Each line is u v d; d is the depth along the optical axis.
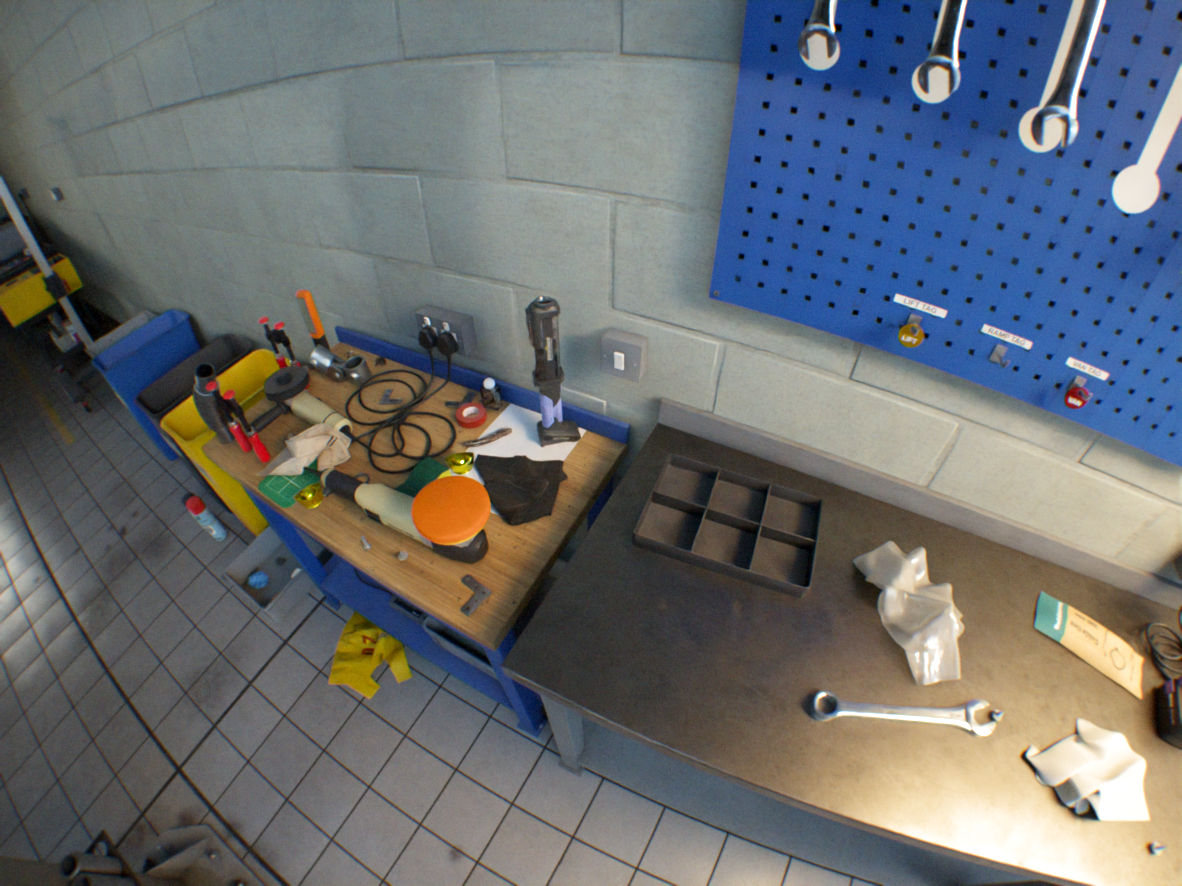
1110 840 0.427
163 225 1.607
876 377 0.772
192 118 1.103
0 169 2.749
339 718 1.349
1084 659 0.632
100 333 2.795
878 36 0.449
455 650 1.338
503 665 0.671
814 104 0.537
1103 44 0.329
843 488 0.927
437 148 0.860
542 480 1.001
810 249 0.667
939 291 0.610
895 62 0.459
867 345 0.746
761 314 0.803
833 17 0.457
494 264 0.991
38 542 1.659
